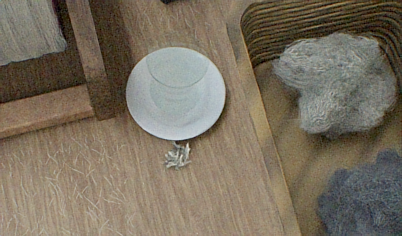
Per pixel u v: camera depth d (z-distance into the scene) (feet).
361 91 1.701
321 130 1.701
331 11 1.773
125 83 1.942
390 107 1.745
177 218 1.814
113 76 1.949
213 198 1.831
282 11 1.721
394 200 1.519
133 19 2.008
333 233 1.614
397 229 1.563
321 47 1.726
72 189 1.841
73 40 1.987
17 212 1.821
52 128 1.898
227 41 1.983
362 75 1.669
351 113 1.720
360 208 1.603
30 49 1.567
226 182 1.845
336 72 1.665
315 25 1.819
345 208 1.598
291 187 1.819
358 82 1.651
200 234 1.799
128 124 1.901
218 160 1.866
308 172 1.833
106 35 1.991
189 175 1.852
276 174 1.511
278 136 1.866
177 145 1.872
